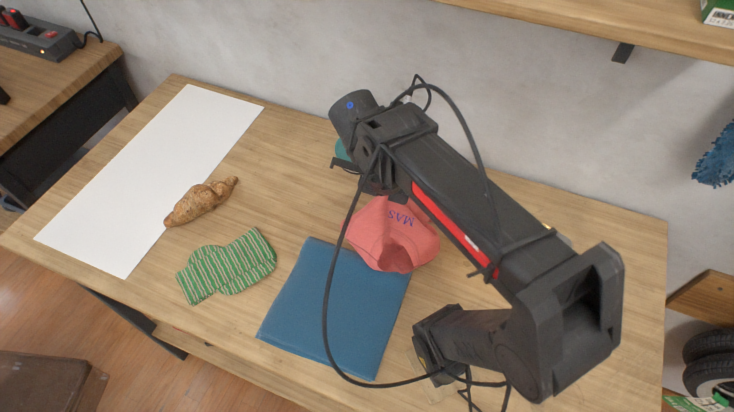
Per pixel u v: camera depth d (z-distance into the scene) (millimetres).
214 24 943
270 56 951
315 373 691
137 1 983
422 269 794
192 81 1099
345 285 770
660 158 763
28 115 961
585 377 684
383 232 734
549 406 661
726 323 1009
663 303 753
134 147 970
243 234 835
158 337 1301
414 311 748
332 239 832
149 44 1088
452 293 767
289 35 883
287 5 827
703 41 440
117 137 989
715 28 452
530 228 338
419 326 568
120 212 870
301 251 802
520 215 348
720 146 641
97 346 1568
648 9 473
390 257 786
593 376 685
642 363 696
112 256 813
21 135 957
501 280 338
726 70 612
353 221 770
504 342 343
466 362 495
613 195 871
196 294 764
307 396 1203
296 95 1017
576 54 679
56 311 1645
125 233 841
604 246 316
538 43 690
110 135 993
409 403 664
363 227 750
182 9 946
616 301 324
